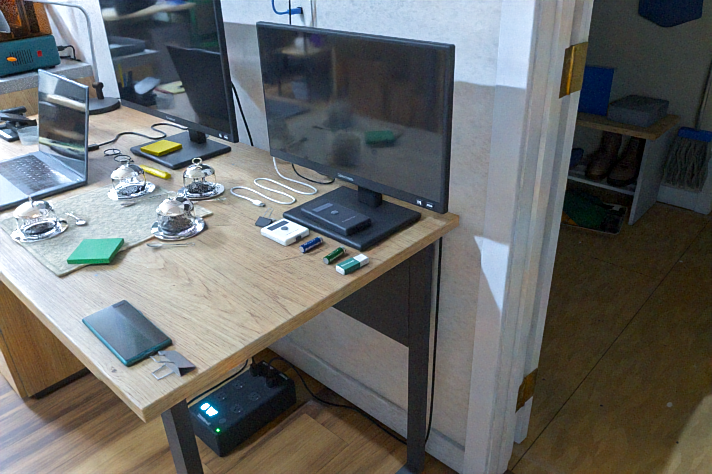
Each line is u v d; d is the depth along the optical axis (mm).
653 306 2096
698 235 2555
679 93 2628
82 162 1340
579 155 2886
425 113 912
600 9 2726
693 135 2559
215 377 783
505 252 1110
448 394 1410
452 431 1454
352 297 1377
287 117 1153
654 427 1595
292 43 1061
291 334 1829
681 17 2455
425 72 882
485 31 983
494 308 1183
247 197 1258
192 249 1059
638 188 2569
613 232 2598
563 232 2615
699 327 1980
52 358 1747
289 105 1134
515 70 955
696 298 2132
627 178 2646
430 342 1384
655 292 2175
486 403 1306
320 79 1047
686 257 2392
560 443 1558
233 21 1440
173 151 1495
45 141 1494
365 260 989
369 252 1032
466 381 1348
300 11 1253
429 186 964
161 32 1356
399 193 1019
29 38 1941
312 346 1768
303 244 1036
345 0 1168
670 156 2645
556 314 2072
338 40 980
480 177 1104
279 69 1114
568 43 1010
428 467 1503
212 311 885
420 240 1070
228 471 1508
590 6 1031
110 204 1236
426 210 1176
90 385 1810
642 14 2559
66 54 2223
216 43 1223
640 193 2591
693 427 1590
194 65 1312
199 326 852
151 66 1448
